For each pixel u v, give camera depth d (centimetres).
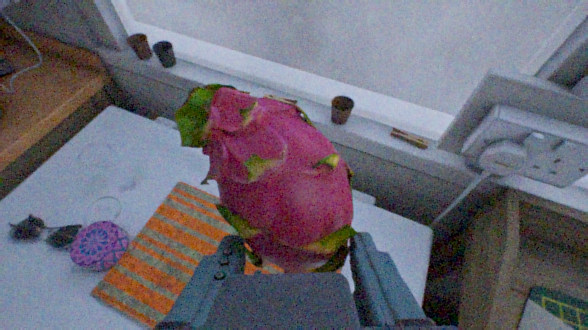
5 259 49.4
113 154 62.3
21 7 67.6
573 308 45.5
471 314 43.6
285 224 12.9
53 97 67.5
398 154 53.8
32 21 70.5
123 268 48.5
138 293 46.3
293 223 12.9
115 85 77.3
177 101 71.8
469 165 50.7
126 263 48.9
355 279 14.8
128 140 64.5
